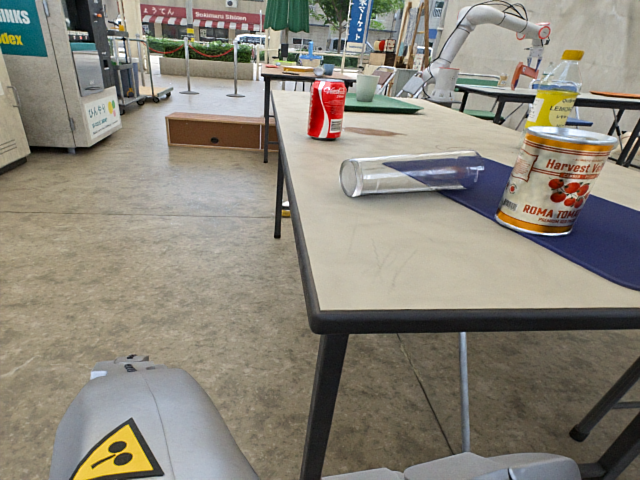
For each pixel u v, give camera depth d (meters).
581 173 0.358
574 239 0.393
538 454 0.121
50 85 2.496
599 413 0.868
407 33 4.922
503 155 0.743
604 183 0.608
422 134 0.887
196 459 0.083
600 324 0.290
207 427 0.094
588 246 0.379
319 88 0.700
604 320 0.288
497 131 1.001
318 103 0.713
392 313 0.266
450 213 0.443
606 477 0.680
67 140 2.684
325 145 0.715
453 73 2.395
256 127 3.115
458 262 0.337
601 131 4.246
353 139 0.782
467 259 0.343
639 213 0.480
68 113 2.600
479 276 0.317
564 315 0.282
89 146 2.732
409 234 0.383
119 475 0.077
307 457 0.552
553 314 0.281
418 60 4.860
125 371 0.145
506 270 0.330
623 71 3.911
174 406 0.100
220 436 0.093
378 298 0.279
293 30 4.286
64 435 0.098
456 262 0.337
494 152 0.763
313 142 0.731
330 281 0.295
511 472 0.108
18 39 2.348
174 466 0.080
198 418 0.097
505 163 0.685
